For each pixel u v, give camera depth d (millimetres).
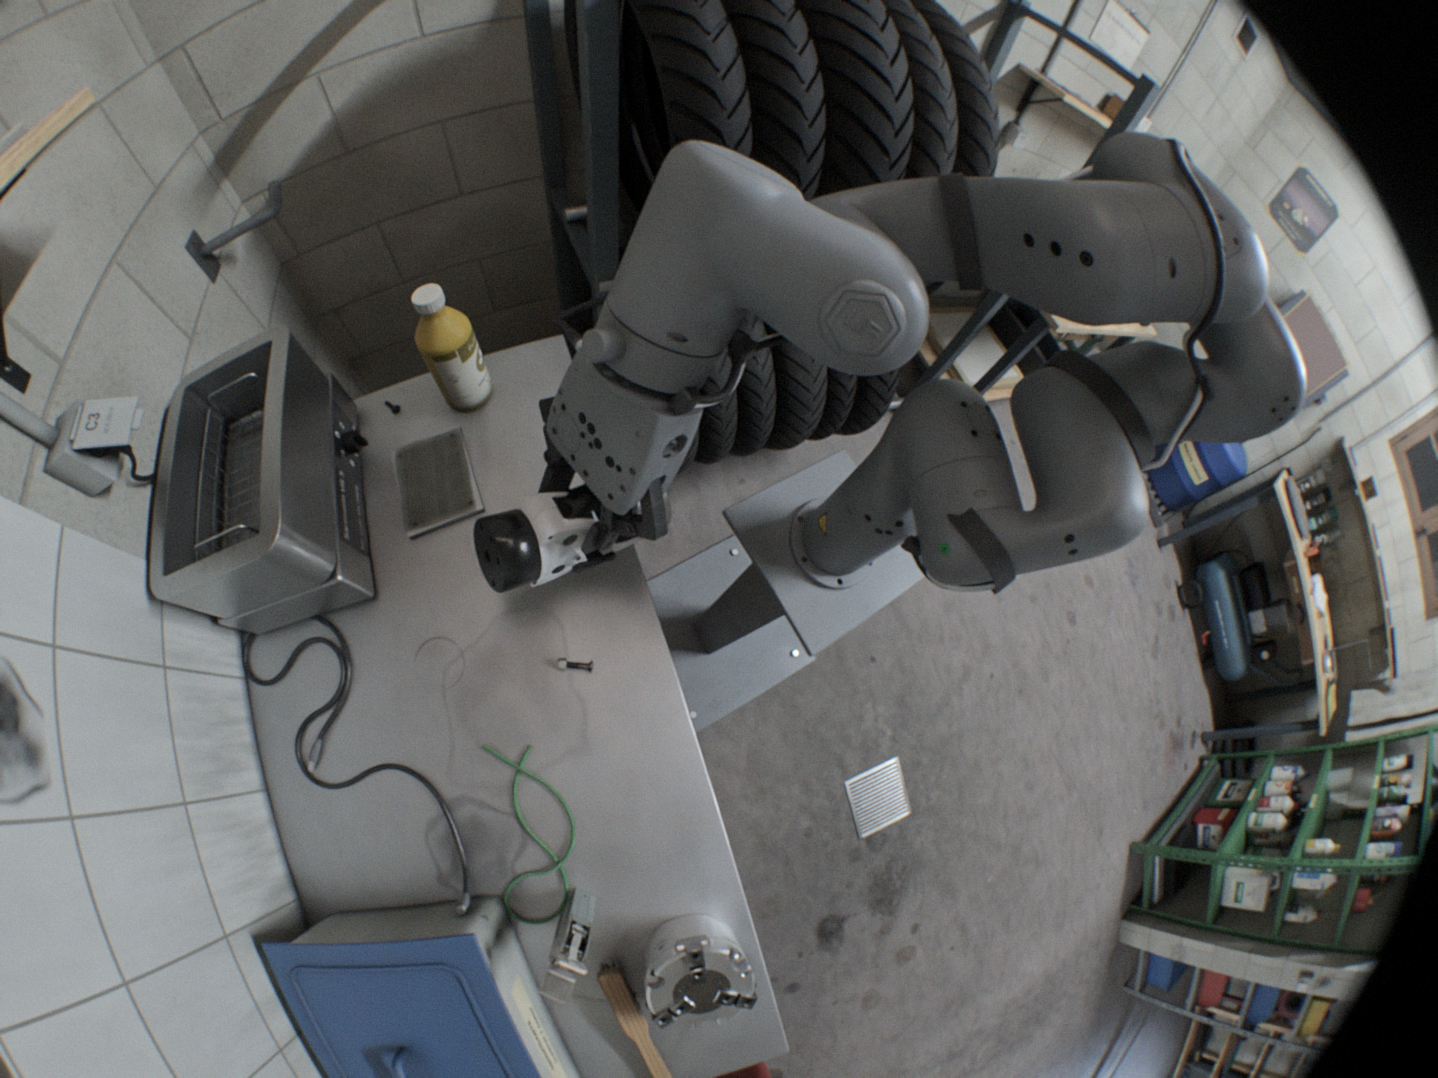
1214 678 1268
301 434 429
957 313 1481
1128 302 122
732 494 1500
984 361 1417
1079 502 230
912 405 334
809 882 1193
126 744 290
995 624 1384
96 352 302
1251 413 117
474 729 511
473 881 466
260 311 706
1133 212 93
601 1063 398
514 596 549
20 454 206
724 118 341
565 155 797
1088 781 1212
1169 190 75
